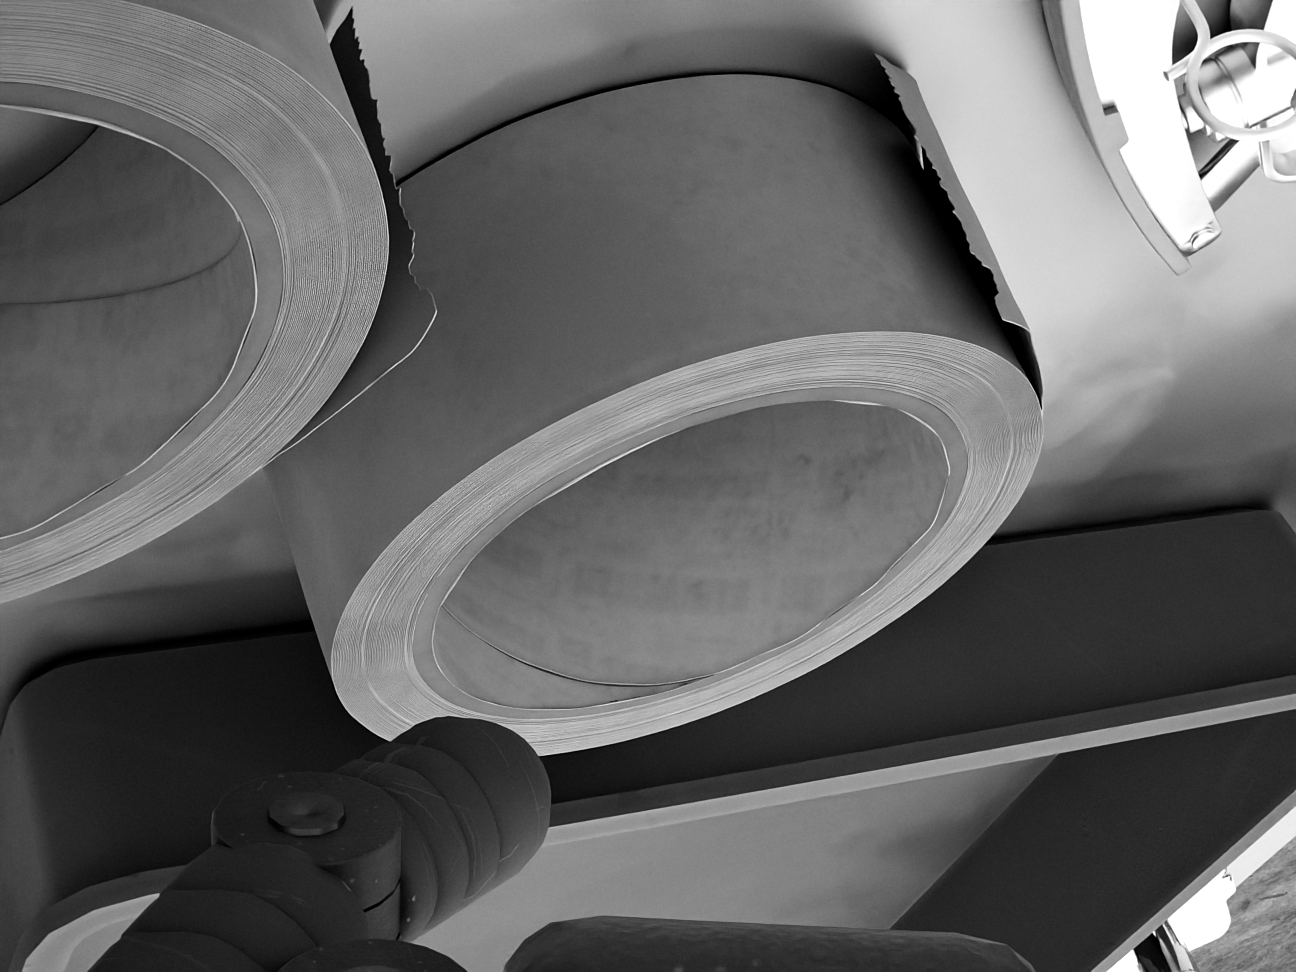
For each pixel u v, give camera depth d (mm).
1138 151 381
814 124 350
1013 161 393
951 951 79
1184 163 389
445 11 317
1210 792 584
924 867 668
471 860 223
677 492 419
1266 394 500
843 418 403
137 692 417
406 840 216
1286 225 443
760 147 341
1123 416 485
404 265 295
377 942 196
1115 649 500
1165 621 510
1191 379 482
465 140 341
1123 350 461
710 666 405
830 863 638
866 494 399
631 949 78
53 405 304
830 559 403
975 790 630
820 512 406
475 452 325
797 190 339
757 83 349
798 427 411
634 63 339
